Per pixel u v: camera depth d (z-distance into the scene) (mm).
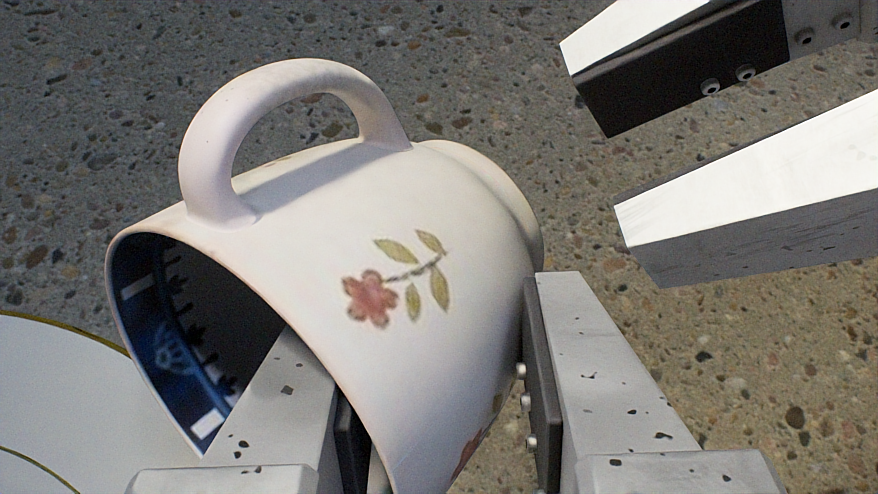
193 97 348
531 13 391
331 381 97
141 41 365
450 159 132
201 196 100
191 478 77
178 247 136
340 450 95
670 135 353
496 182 140
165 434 245
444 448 108
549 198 330
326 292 98
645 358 292
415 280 107
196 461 241
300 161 121
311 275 99
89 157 327
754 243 104
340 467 97
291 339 106
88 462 243
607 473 75
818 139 95
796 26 118
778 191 96
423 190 118
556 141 347
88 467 242
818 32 121
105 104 343
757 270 114
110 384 253
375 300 101
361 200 111
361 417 95
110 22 370
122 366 256
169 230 103
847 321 306
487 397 117
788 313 307
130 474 240
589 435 85
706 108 363
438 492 112
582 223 324
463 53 373
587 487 74
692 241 103
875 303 312
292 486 75
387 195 114
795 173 95
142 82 351
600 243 319
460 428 111
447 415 107
